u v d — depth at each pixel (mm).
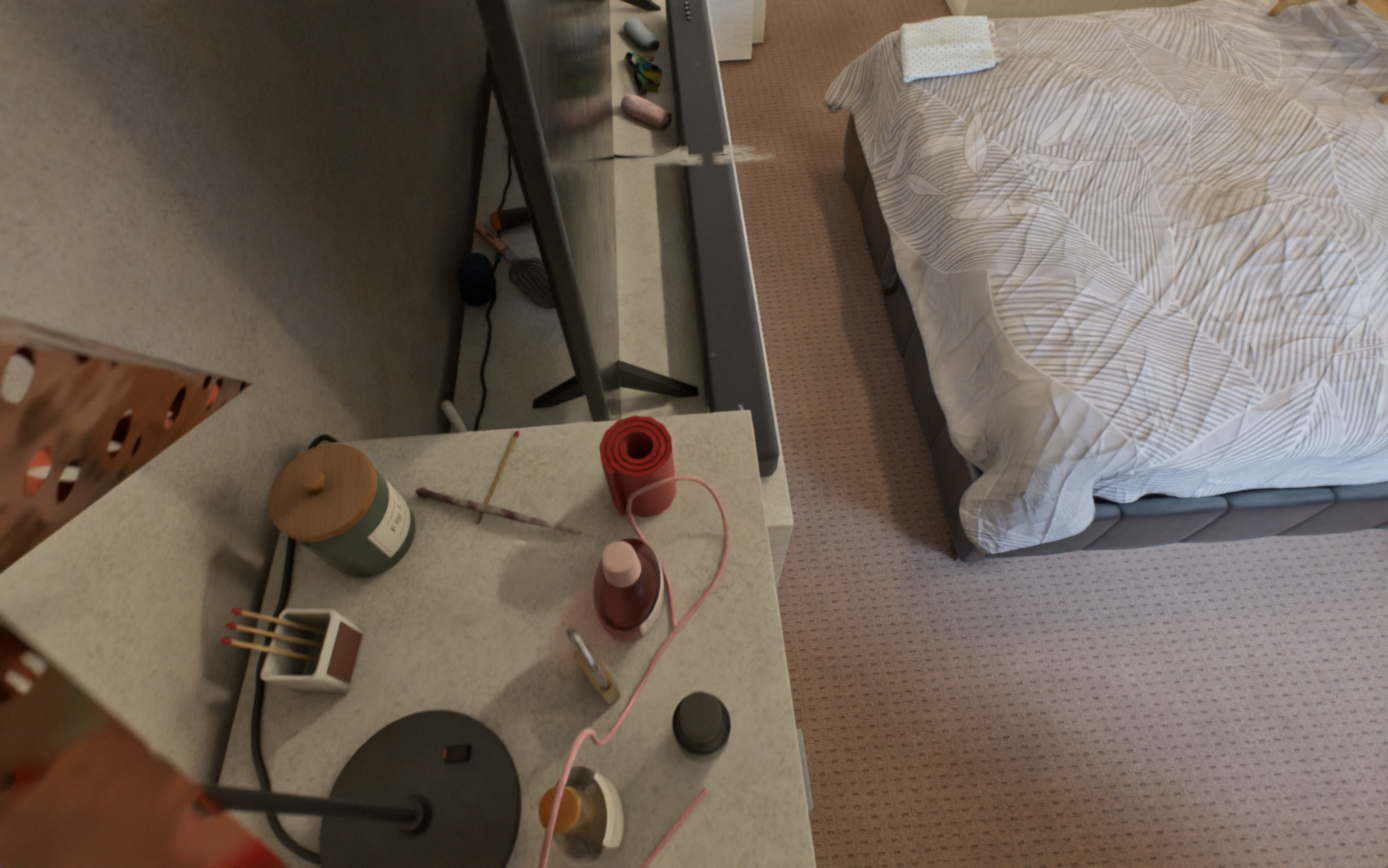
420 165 1102
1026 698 1736
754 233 2596
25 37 419
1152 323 1566
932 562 1923
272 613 580
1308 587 1851
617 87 1505
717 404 992
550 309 1189
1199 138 1861
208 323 567
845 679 1774
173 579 507
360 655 559
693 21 1497
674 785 503
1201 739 1675
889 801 1632
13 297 399
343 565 563
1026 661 1781
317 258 753
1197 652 1777
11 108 406
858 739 1702
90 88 465
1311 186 1736
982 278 1708
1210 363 1497
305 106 751
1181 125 1883
